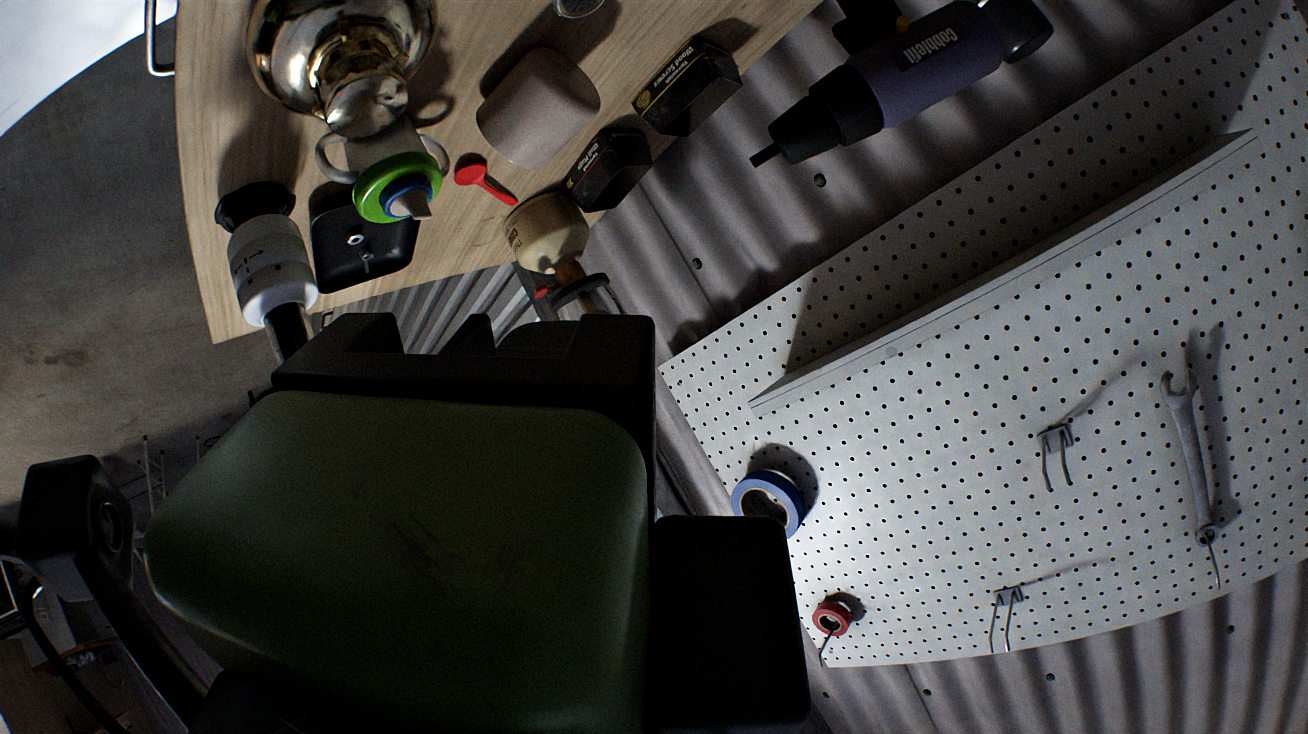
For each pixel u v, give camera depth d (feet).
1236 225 0.887
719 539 0.245
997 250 1.481
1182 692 1.266
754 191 2.137
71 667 4.591
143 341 4.401
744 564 0.231
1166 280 1.114
